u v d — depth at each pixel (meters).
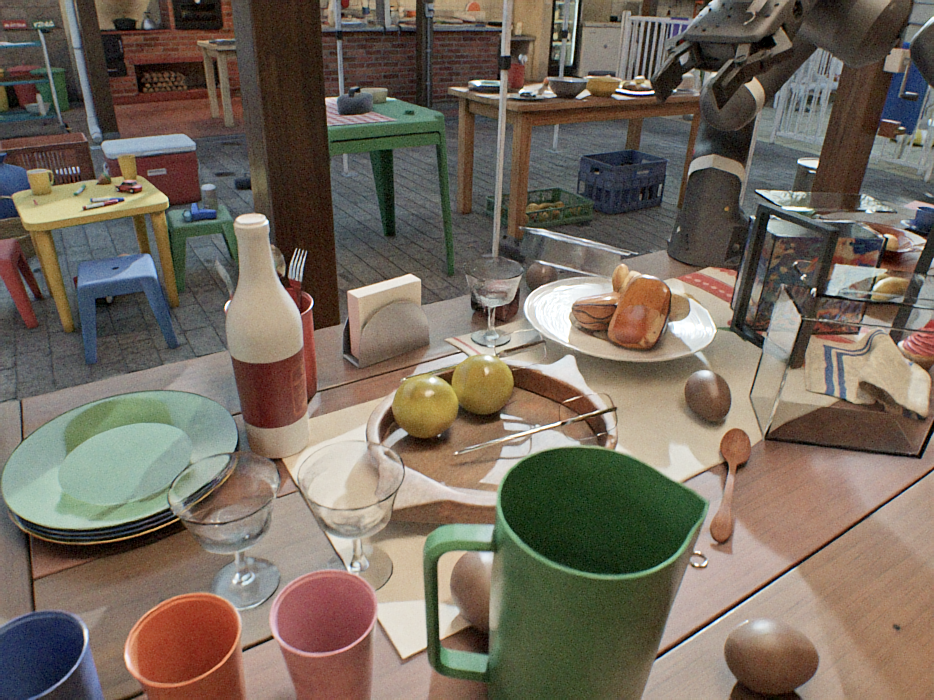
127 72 7.467
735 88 0.648
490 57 7.674
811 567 0.658
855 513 0.731
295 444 0.782
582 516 0.502
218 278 3.164
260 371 0.716
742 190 4.363
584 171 4.353
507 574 0.408
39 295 2.911
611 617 0.380
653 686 0.539
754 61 0.636
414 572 0.637
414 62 7.206
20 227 3.506
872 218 1.767
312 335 0.876
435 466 0.766
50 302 2.879
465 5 9.990
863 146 2.501
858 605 0.616
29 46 5.475
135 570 0.626
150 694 0.420
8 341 2.556
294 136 1.331
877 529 0.708
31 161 4.536
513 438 0.770
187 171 4.107
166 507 0.652
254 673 0.538
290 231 1.414
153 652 0.460
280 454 0.777
